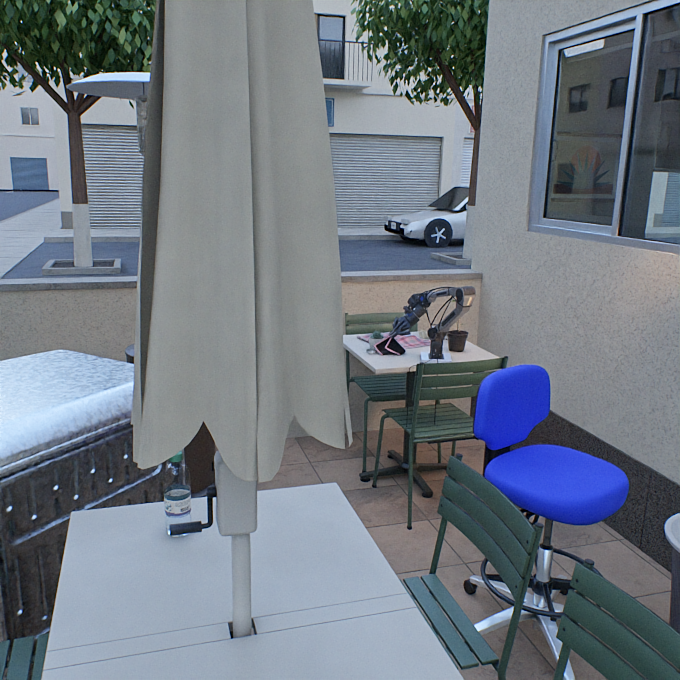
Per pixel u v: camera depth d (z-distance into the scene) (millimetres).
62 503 1997
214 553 1652
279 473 3834
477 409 2337
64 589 1500
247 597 1353
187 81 1026
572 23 3418
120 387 2206
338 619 1417
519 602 1686
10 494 1842
